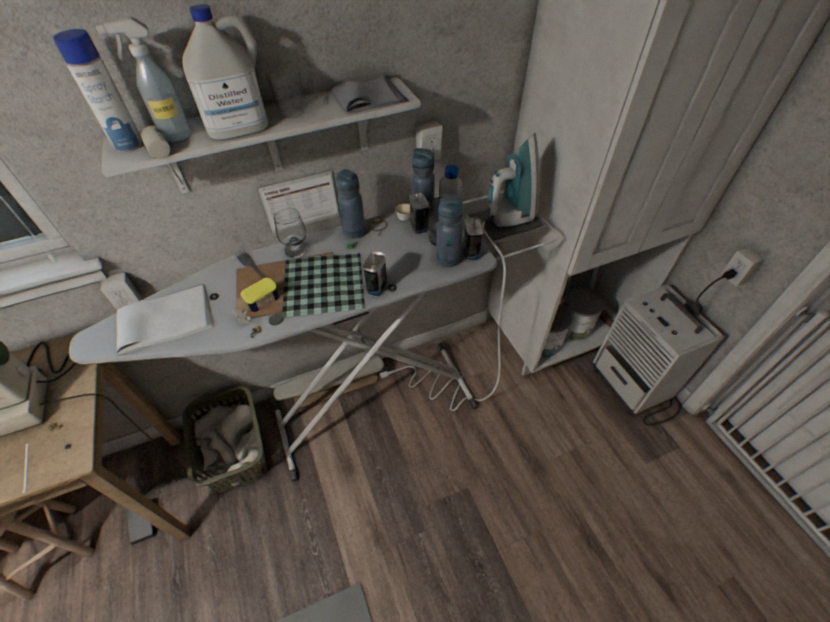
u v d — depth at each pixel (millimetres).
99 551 1736
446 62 1327
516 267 1912
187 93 1126
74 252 1352
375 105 1180
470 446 1973
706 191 1544
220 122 1054
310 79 1215
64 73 1005
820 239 1355
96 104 976
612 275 2224
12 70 968
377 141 1423
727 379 1813
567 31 1231
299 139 1321
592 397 2112
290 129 1118
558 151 1423
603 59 1147
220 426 1888
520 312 2006
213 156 1260
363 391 2160
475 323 2384
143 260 1402
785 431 1768
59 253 1341
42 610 1616
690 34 1045
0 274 1298
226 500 1849
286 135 1124
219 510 1824
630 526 1751
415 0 1177
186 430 1834
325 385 2050
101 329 1261
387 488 1865
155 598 1632
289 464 1916
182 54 1065
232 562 1702
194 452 1983
